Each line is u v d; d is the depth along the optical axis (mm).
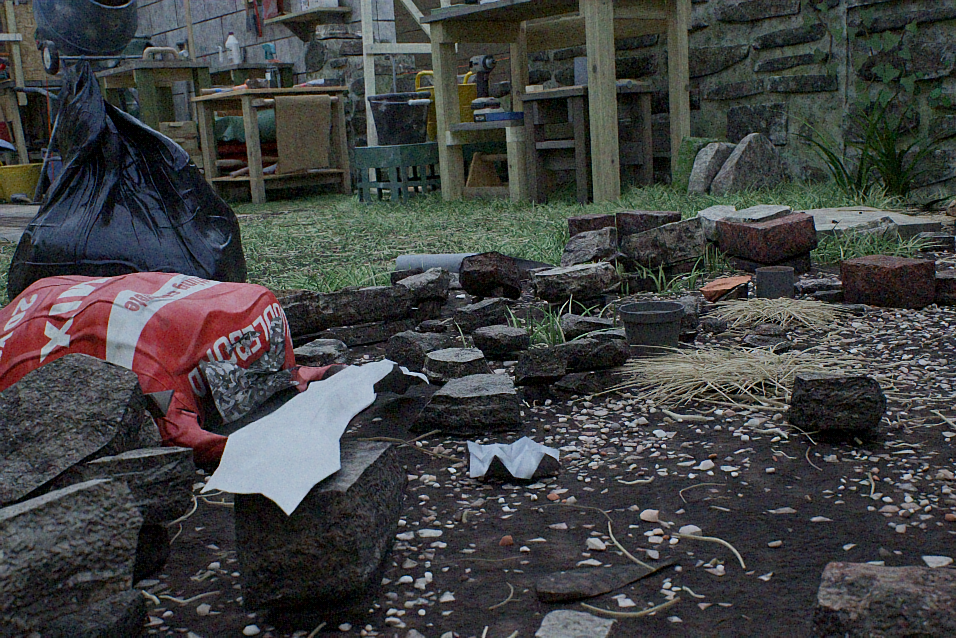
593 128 3082
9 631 477
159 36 7513
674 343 1171
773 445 858
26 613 484
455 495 798
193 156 5163
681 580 630
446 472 855
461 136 3648
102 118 1678
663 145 3424
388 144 3811
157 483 675
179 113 7478
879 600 505
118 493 529
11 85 7365
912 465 796
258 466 600
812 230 1724
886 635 496
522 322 1471
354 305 1377
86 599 510
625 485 786
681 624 566
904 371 1056
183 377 932
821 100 3073
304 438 645
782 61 3162
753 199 2688
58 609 497
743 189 2994
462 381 990
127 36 6286
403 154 3705
